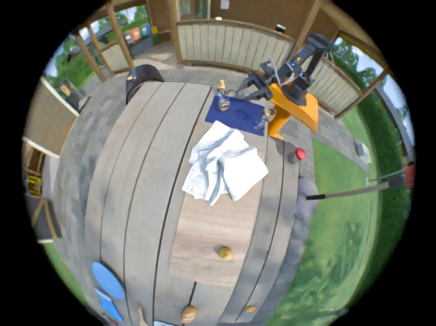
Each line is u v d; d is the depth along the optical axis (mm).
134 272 234
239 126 432
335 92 1143
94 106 1380
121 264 234
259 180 374
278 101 534
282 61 1174
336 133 1509
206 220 327
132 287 201
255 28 800
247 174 375
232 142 386
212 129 421
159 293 215
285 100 545
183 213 328
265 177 691
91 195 303
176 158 382
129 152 376
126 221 302
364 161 1374
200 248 297
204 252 293
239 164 364
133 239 282
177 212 330
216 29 925
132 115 431
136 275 231
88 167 1019
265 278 480
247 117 449
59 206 678
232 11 1290
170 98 466
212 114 442
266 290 441
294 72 294
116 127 408
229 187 330
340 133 1535
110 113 1313
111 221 288
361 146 1359
